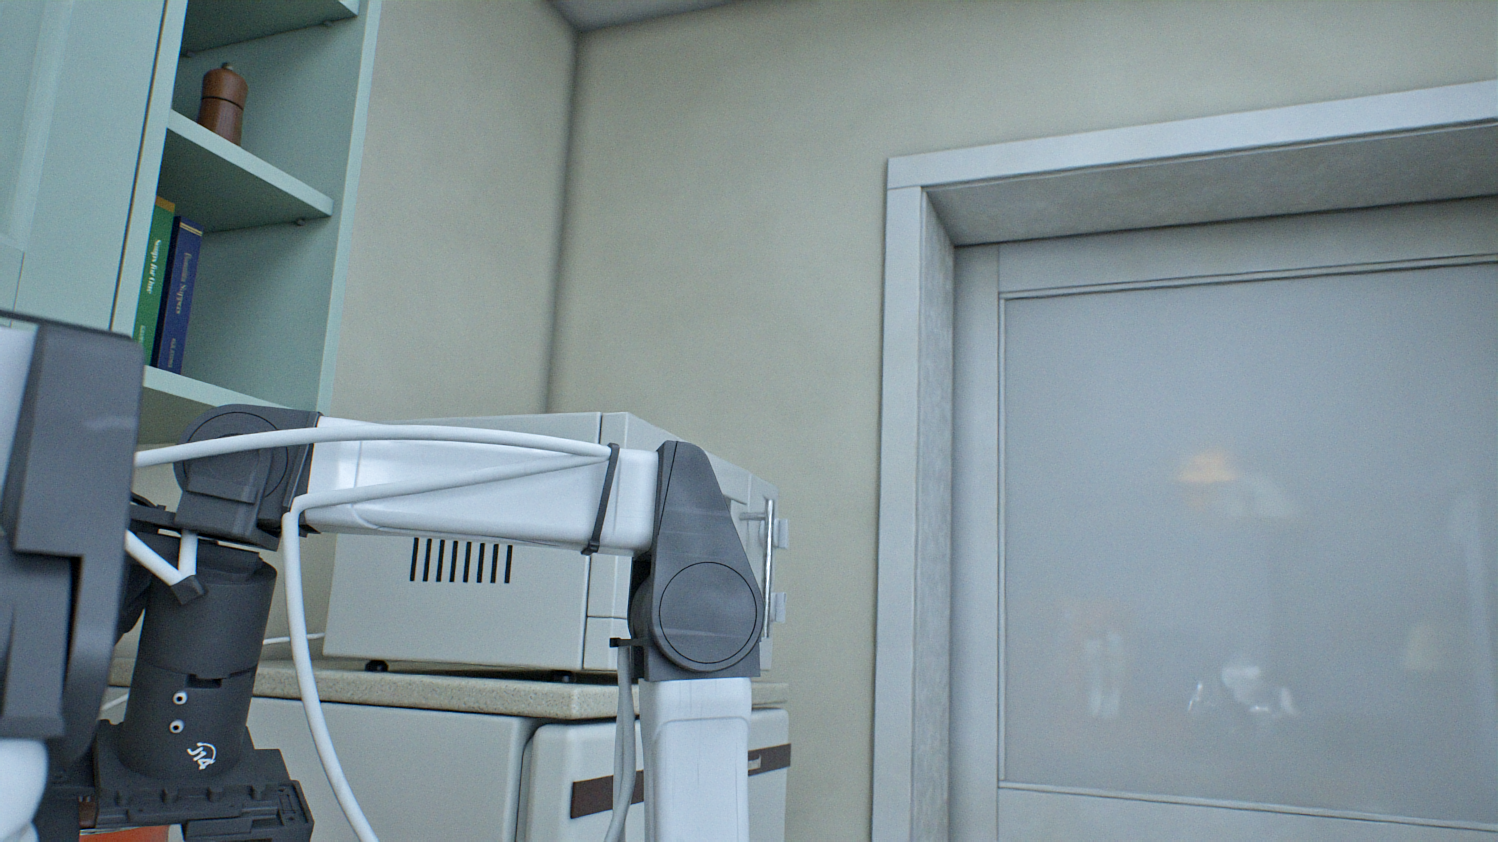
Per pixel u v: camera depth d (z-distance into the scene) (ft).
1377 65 5.176
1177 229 6.271
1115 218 6.149
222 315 3.672
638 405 6.322
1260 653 5.727
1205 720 5.761
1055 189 5.812
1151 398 6.189
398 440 1.842
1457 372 5.644
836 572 5.676
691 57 6.674
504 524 1.872
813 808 5.476
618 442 3.342
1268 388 5.969
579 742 2.978
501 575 3.396
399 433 1.715
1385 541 5.614
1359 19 5.249
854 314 5.929
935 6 6.118
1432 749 5.361
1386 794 5.395
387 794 3.146
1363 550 5.643
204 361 3.660
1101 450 6.235
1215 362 6.099
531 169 6.475
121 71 2.819
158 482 4.037
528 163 6.447
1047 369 6.444
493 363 6.057
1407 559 5.561
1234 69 5.425
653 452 1.947
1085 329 6.407
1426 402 5.670
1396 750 5.416
